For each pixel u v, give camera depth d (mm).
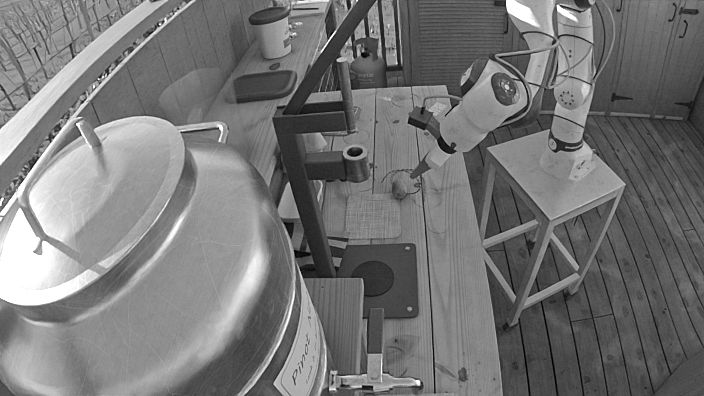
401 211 1055
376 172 1176
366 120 1377
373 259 943
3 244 181
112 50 390
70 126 201
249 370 217
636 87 2482
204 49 764
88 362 158
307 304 317
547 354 1519
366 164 664
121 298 174
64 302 154
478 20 2330
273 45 910
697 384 840
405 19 2365
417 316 829
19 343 161
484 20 2326
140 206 192
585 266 1498
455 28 2383
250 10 1022
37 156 1002
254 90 808
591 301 1660
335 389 364
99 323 166
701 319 1410
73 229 176
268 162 640
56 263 164
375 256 948
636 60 2326
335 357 435
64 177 210
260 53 978
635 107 2606
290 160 658
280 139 630
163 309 181
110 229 180
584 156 1219
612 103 2618
